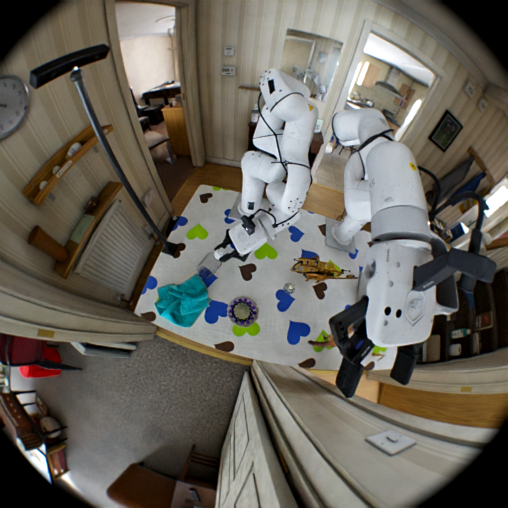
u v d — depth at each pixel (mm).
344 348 119
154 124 2890
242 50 876
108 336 612
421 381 518
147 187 1227
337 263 736
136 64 1948
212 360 1125
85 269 716
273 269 698
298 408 316
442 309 251
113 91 506
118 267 1037
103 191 760
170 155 2027
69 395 609
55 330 293
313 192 2095
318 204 1996
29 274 342
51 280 487
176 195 1874
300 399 384
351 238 784
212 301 615
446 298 308
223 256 538
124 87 549
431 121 777
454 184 1044
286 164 396
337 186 2232
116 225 935
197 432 781
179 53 822
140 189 1147
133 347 1022
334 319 130
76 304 526
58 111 273
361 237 825
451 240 2108
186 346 1152
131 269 1198
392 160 135
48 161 343
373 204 162
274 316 607
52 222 466
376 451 93
